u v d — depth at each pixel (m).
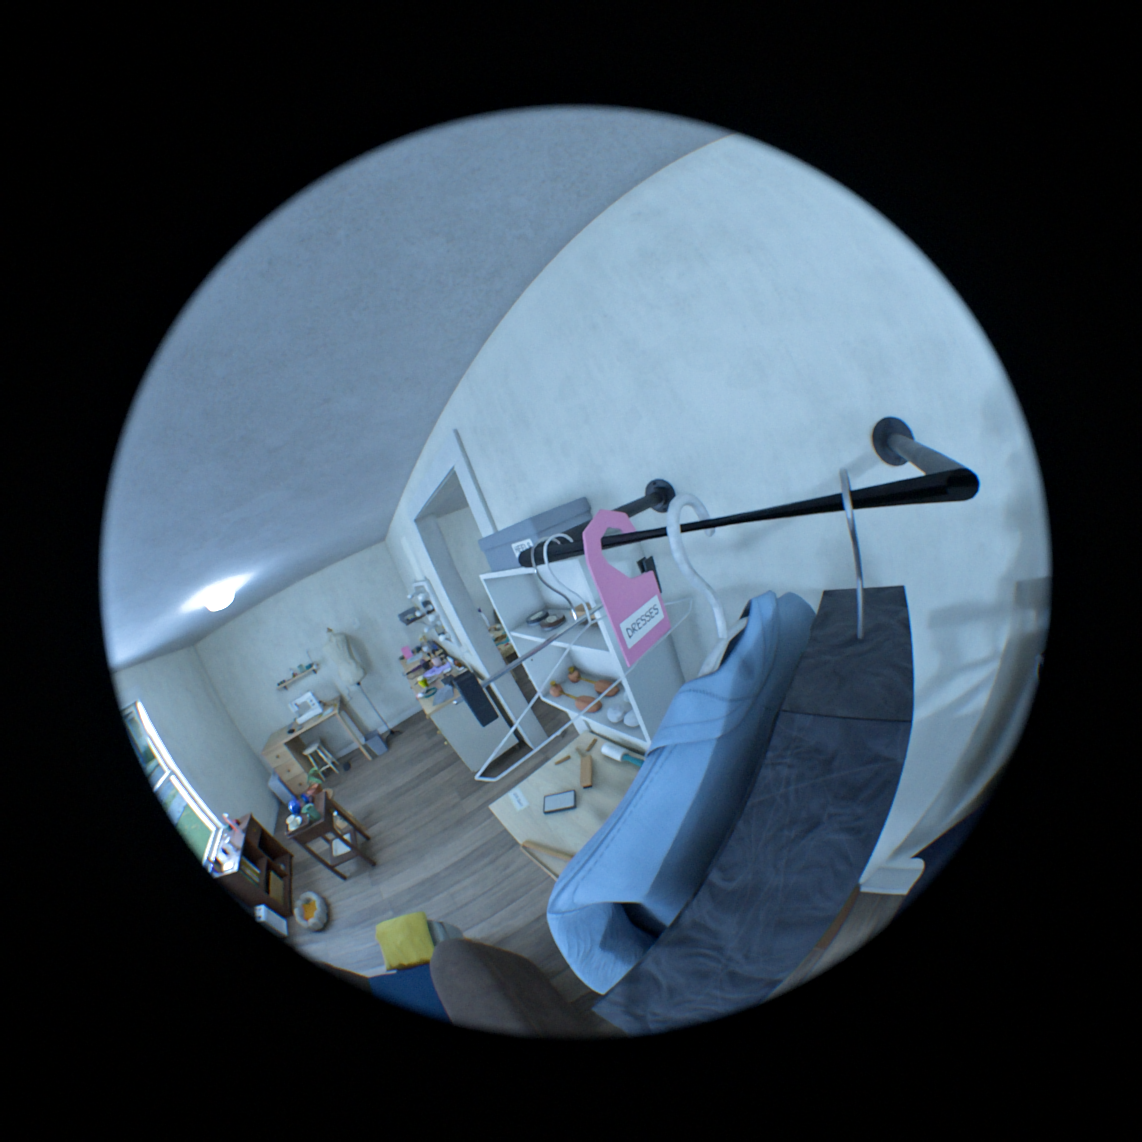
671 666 0.708
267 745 2.063
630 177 0.213
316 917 0.571
